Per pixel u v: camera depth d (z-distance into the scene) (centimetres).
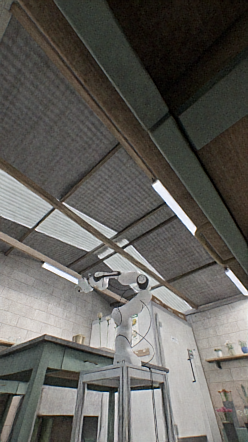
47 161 236.9
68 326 410.1
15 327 329.9
